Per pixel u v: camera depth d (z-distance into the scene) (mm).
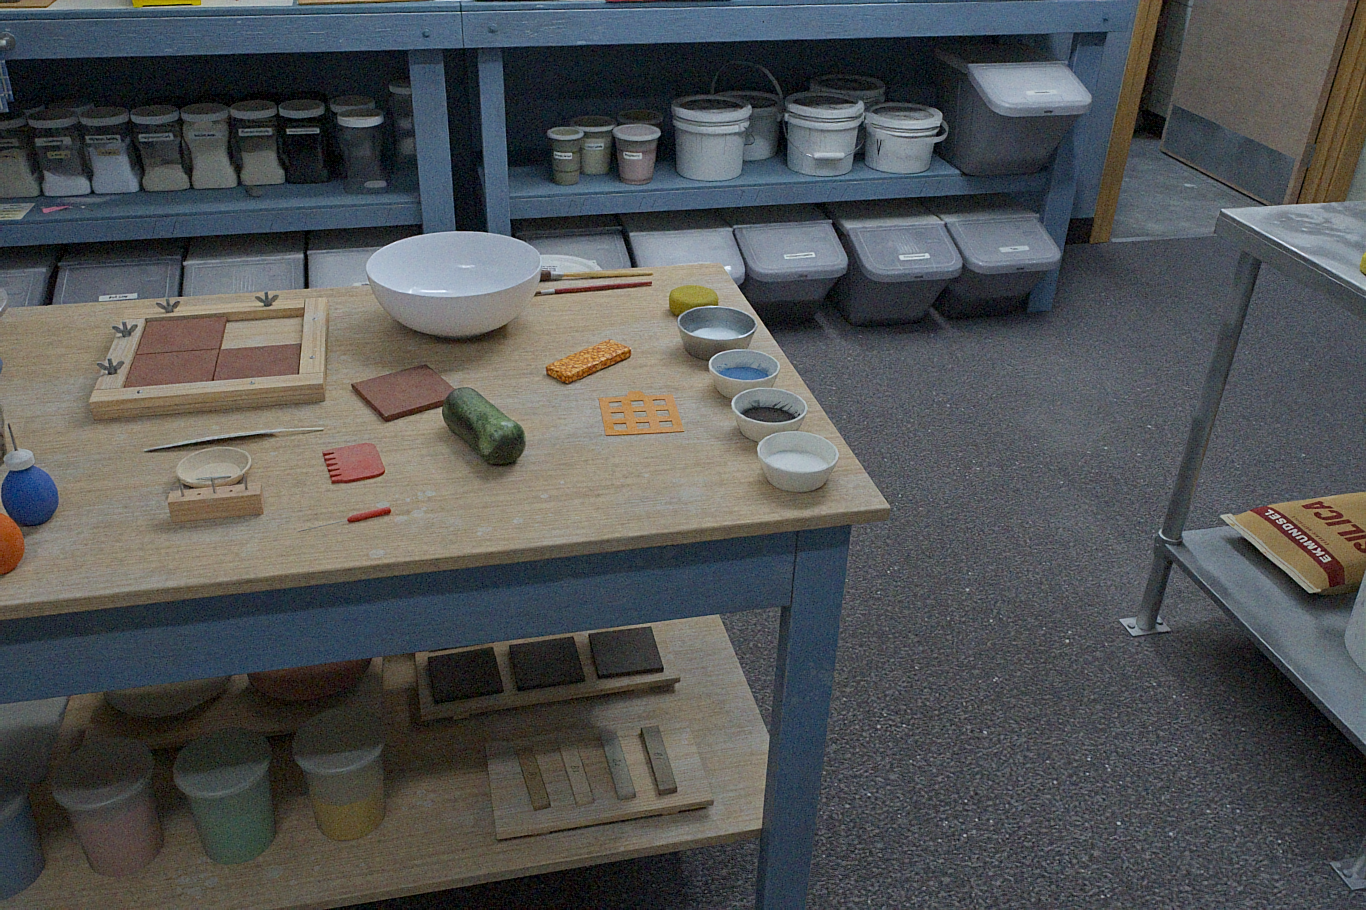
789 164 3619
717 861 1954
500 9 3030
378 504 1290
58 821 1615
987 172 3595
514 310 1607
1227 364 2172
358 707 1783
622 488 1329
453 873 1556
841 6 3217
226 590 1174
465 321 1571
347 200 3290
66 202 3224
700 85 3850
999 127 3404
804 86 3929
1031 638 2465
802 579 1372
